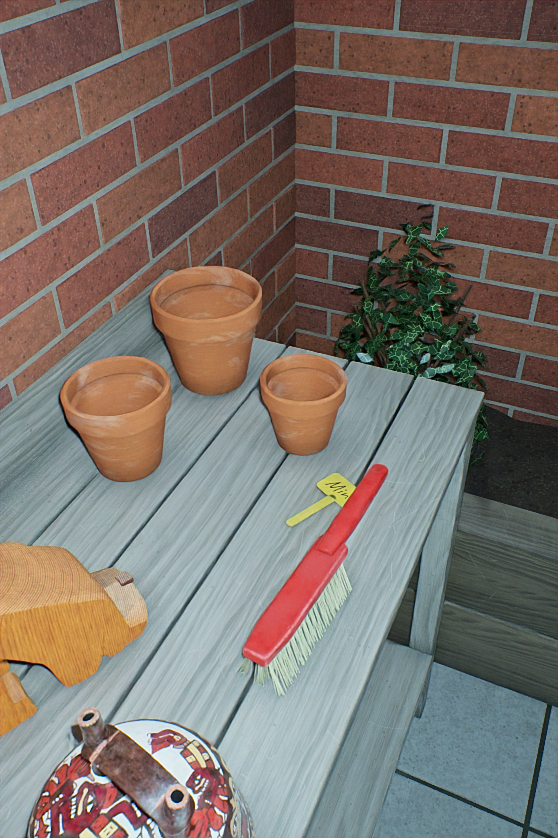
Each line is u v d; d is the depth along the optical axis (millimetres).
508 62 1359
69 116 961
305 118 1571
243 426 1059
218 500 948
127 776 519
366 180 1592
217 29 1225
